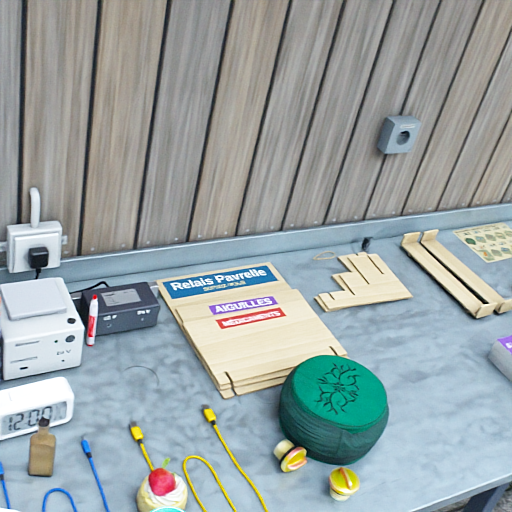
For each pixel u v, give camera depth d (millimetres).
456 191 2031
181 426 1323
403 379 1546
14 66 1249
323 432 1277
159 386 1389
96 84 1339
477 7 1650
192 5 1330
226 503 1214
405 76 1678
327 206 1826
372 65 1620
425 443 1413
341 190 1814
